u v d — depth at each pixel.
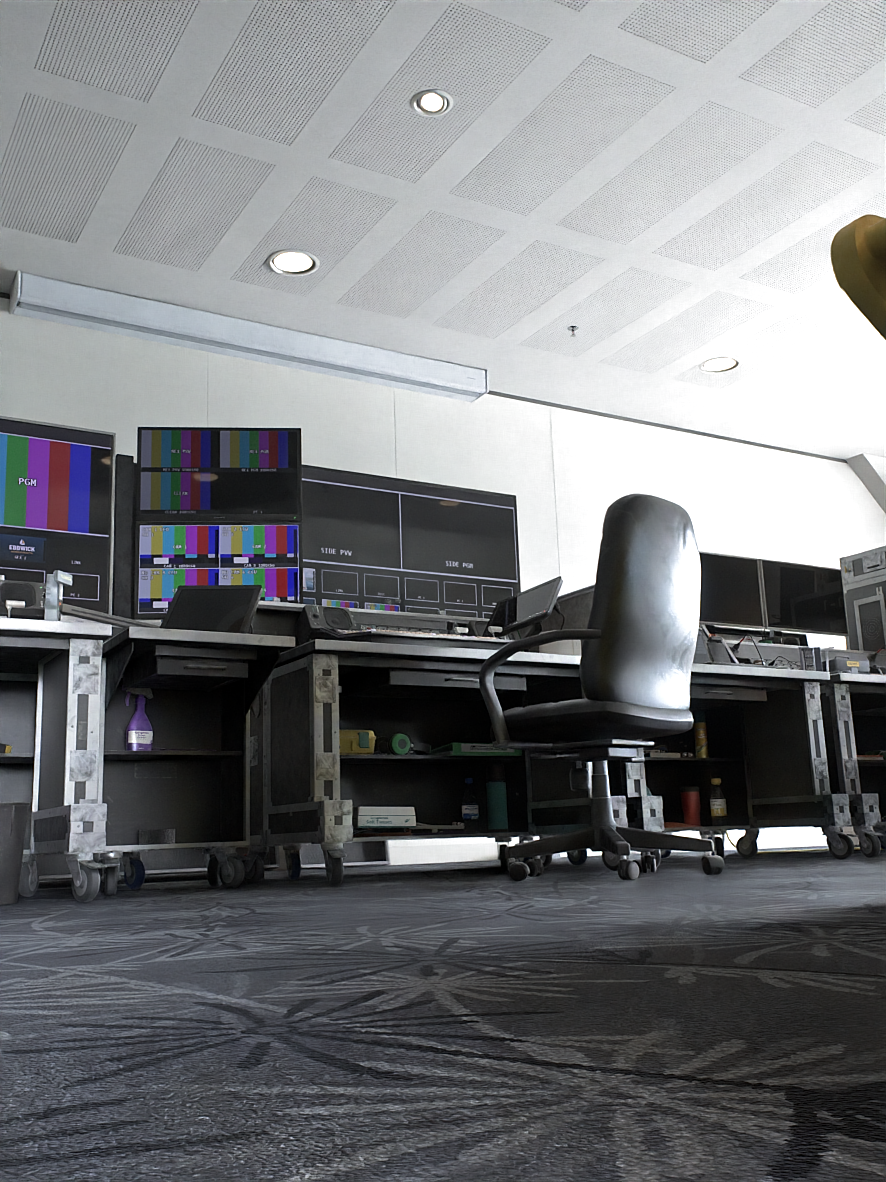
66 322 6.007
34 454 4.285
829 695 4.816
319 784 3.520
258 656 3.637
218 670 3.466
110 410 6.147
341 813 3.450
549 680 4.314
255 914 2.142
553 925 1.611
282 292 6.073
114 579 4.346
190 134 4.721
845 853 4.525
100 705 3.516
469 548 5.141
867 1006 0.800
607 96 4.577
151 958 1.343
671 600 3.372
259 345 6.368
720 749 5.198
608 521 3.297
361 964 1.182
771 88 4.570
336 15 4.081
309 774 3.554
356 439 6.894
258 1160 0.459
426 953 1.272
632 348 6.928
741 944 1.257
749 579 6.067
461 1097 0.556
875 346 7.042
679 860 5.168
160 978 1.127
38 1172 0.457
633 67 4.411
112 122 4.631
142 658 3.512
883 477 9.103
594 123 4.741
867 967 1.021
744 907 1.861
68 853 3.027
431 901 2.367
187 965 1.243
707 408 7.955
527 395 7.599
